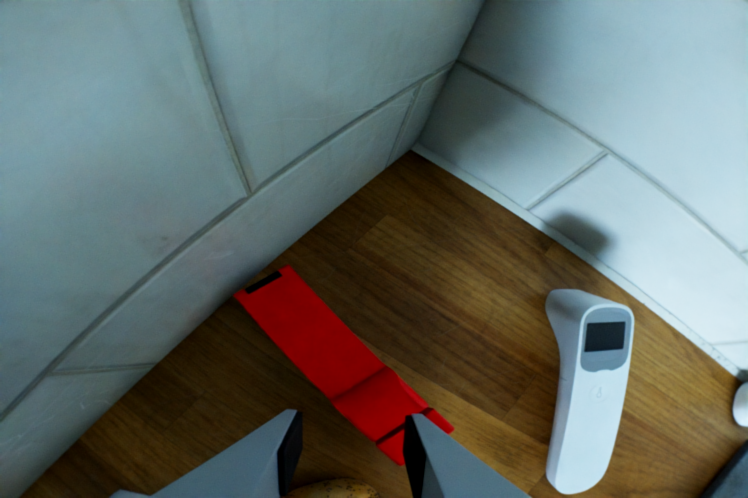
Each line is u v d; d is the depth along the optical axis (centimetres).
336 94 11.1
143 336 13.3
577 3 10.8
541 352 20.7
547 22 12.3
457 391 19.1
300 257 20.8
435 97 19.4
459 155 23.5
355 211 22.5
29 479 12.0
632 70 11.9
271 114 9.3
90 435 14.7
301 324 16.8
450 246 22.5
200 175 8.9
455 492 6.3
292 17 6.6
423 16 10.5
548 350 20.8
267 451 7.9
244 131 9.0
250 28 6.0
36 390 8.7
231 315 18.9
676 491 17.6
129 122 5.7
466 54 16.2
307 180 15.2
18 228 5.1
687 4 8.3
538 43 13.4
